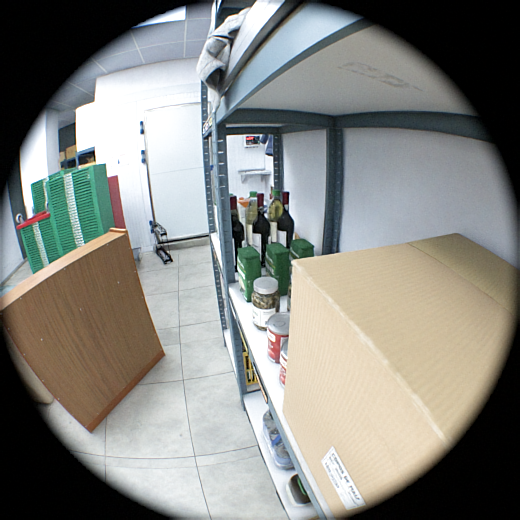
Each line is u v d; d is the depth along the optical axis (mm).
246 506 694
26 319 645
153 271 2922
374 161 636
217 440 1079
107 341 1152
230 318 931
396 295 206
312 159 1002
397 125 481
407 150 495
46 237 1741
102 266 1092
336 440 208
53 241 1802
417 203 513
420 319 171
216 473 878
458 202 381
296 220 1297
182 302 2322
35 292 701
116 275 1195
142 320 1429
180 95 2640
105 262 1109
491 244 308
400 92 296
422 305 187
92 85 2226
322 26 98
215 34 263
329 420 224
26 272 2977
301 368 293
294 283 280
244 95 307
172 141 2864
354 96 407
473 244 323
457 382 104
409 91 273
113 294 1186
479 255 280
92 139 2592
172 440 1045
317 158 959
